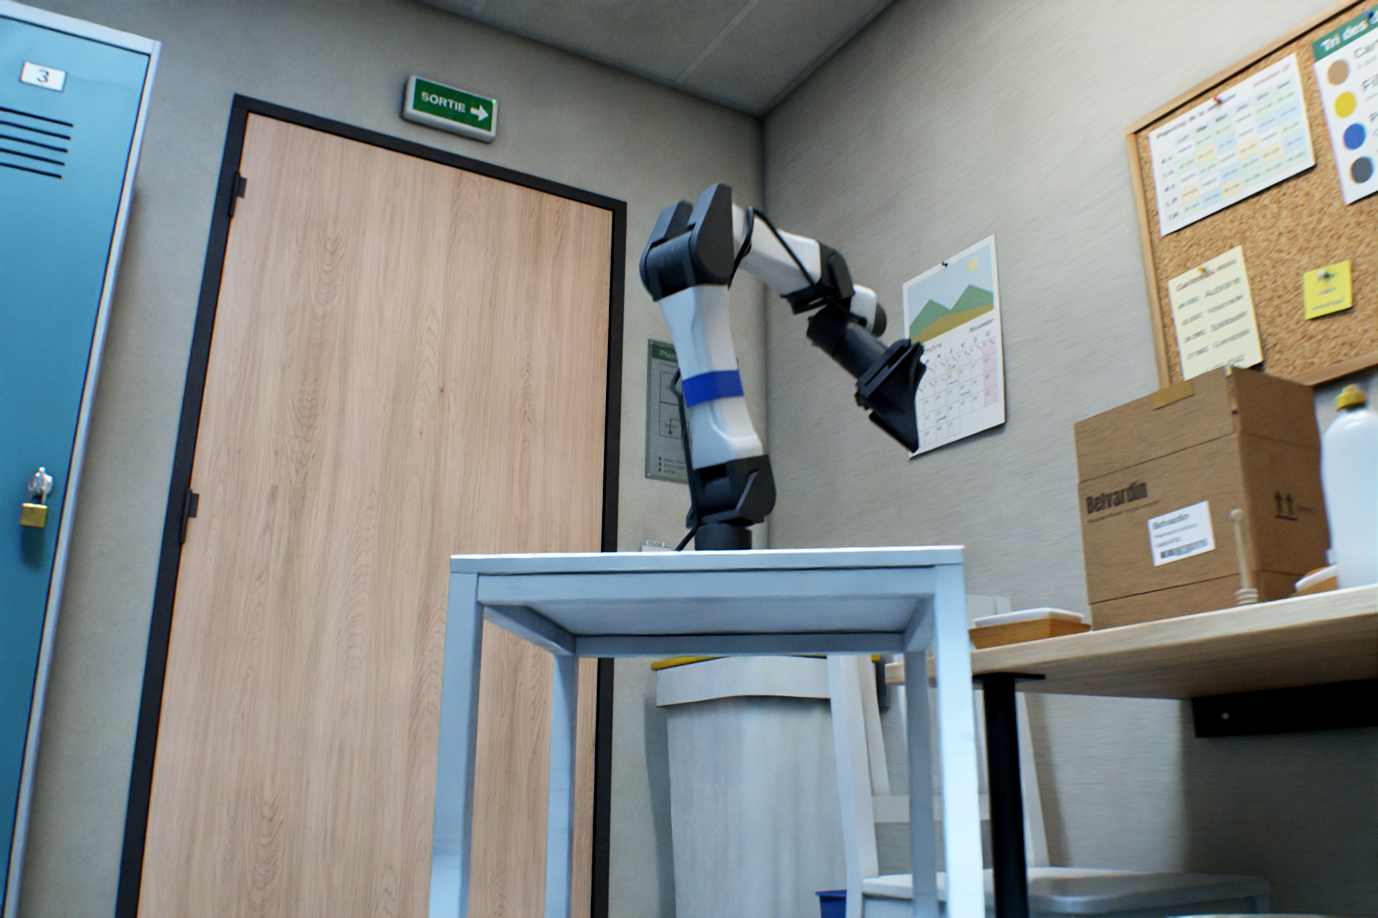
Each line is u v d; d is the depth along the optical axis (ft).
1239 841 5.376
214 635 7.126
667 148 10.118
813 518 9.021
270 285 7.915
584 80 9.835
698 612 3.954
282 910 6.898
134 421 7.199
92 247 5.645
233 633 7.189
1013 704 4.387
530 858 7.807
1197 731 5.584
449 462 8.274
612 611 3.940
